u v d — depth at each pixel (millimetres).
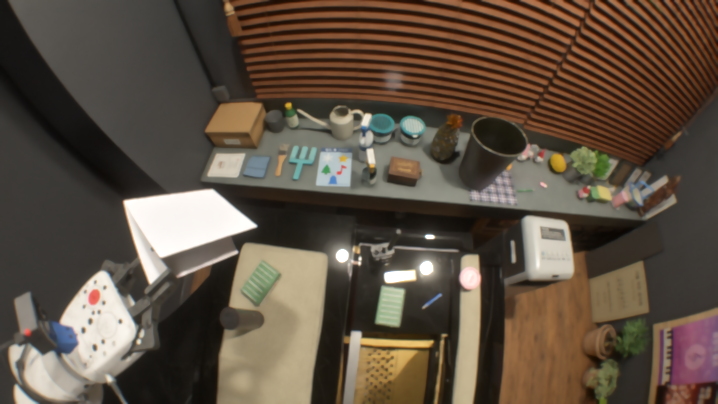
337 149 1161
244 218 314
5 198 246
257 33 782
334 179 1081
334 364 504
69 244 579
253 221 683
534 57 696
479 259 850
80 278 621
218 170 1128
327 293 589
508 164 840
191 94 937
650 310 713
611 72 585
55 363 76
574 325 1279
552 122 948
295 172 1086
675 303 495
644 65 447
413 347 643
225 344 517
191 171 1035
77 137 526
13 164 277
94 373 105
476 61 796
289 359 508
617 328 995
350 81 992
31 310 63
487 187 1050
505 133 903
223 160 1156
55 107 368
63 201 552
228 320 418
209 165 1147
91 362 108
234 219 299
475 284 616
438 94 995
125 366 142
